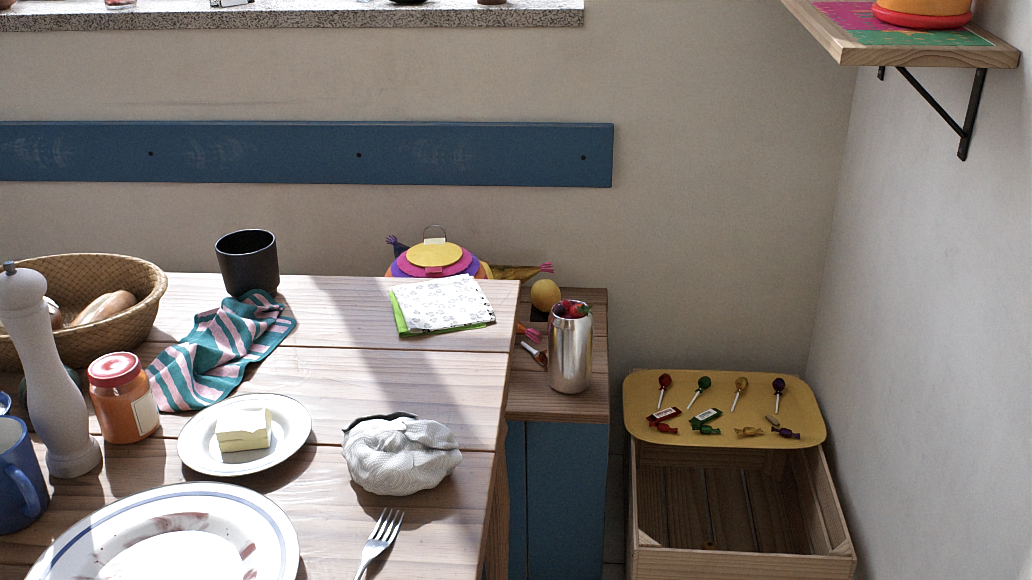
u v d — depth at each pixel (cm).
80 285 126.3
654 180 176.1
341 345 117.2
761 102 166.6
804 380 196.5
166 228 190.1
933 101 112.1
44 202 189.2
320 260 191.1
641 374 189.1
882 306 146.4
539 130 170.3
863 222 157.4
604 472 159.5
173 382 106.0
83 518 86.1
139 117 177.7
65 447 93.0
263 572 80.6
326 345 117.3
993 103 107.1
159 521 86.9
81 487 93.3
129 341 114.5
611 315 192.4
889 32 107.3
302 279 133.5
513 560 172.5
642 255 184.6
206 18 165.4
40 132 178.4
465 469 95.2
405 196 182.0
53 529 87.8
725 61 163.3
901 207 138.5
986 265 108.4
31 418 91.1
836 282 173.5
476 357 114.2
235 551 84.4
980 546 107.6
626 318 192.5
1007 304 102.6
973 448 110.6
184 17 165.6
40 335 87.2
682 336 193.6
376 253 189.2
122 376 95.7
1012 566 99.3
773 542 183.4
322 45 167.6
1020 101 100.2
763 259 182.9
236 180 180.5
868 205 154.8
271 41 167.9
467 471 94.9
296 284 132.2
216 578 81.4
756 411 179.1
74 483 93.9
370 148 174.8
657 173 175.3
